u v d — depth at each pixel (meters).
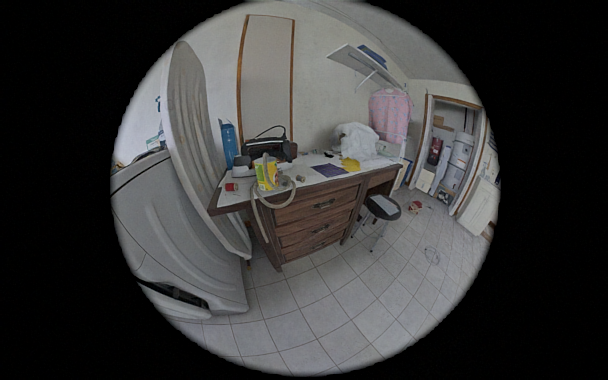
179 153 0.232
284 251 0.569
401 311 0.300
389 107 0.873
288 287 0.608
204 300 0.191
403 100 0.711
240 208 0.322
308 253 0.703
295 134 0.914
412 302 0.320
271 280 0.645
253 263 0.753
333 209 0.572
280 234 0.487
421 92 1.048
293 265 0.775
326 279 0.665
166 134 0.177
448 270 0.358
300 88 0.730
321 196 0.491
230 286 0.389
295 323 0.371
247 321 0.332
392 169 0.672
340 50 0.491
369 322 0.315
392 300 0.407
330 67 0.701
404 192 1.737
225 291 0.325
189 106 0.266
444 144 1.345
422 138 1.429
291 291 0.582
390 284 0.529
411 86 1.164
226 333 0.201
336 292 0.566
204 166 0.437
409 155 1.814
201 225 0.394
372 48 0.649
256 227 0.407
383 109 0.945
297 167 0.571
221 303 0.240
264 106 0.674
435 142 1.414
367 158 0.790
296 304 0.496
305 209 0.480
